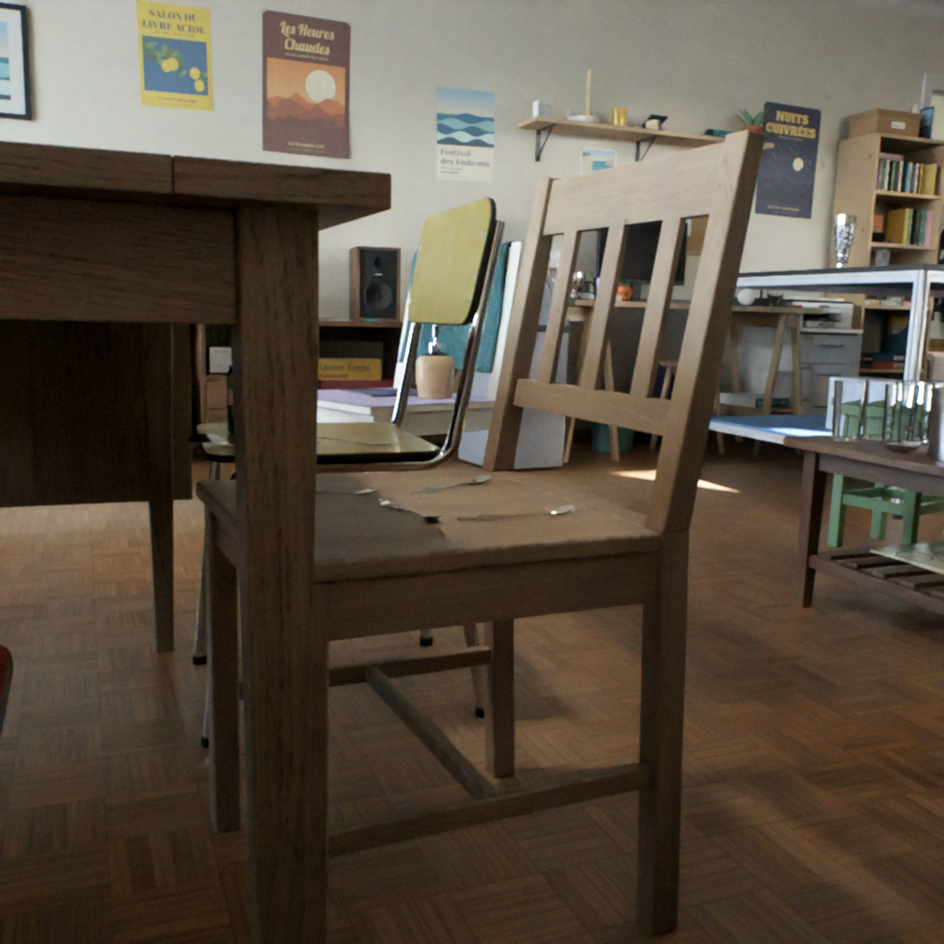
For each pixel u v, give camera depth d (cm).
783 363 511.7
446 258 162.4
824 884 114.3
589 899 110.1
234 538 104.9
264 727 72.2
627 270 491.6
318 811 84.3
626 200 110.2
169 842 119.3
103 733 149.2
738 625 211.4
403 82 450.7
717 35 508.7
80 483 183.8
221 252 66.6
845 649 197.7
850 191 541.5
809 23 528.9
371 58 443.4
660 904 103.5
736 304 499.4
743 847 121.9
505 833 123.6
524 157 479.5
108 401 182.7
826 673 183.7
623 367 520.9
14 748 143.3
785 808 132.0
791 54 527.8
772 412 509.8
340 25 435.6
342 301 457.1
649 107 500.8
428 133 459.2
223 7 416.2
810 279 368.8
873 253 570.7
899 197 541.1
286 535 70.1
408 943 101.5
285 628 71.4
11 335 174.2
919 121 533.6
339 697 165.7
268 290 66.5
